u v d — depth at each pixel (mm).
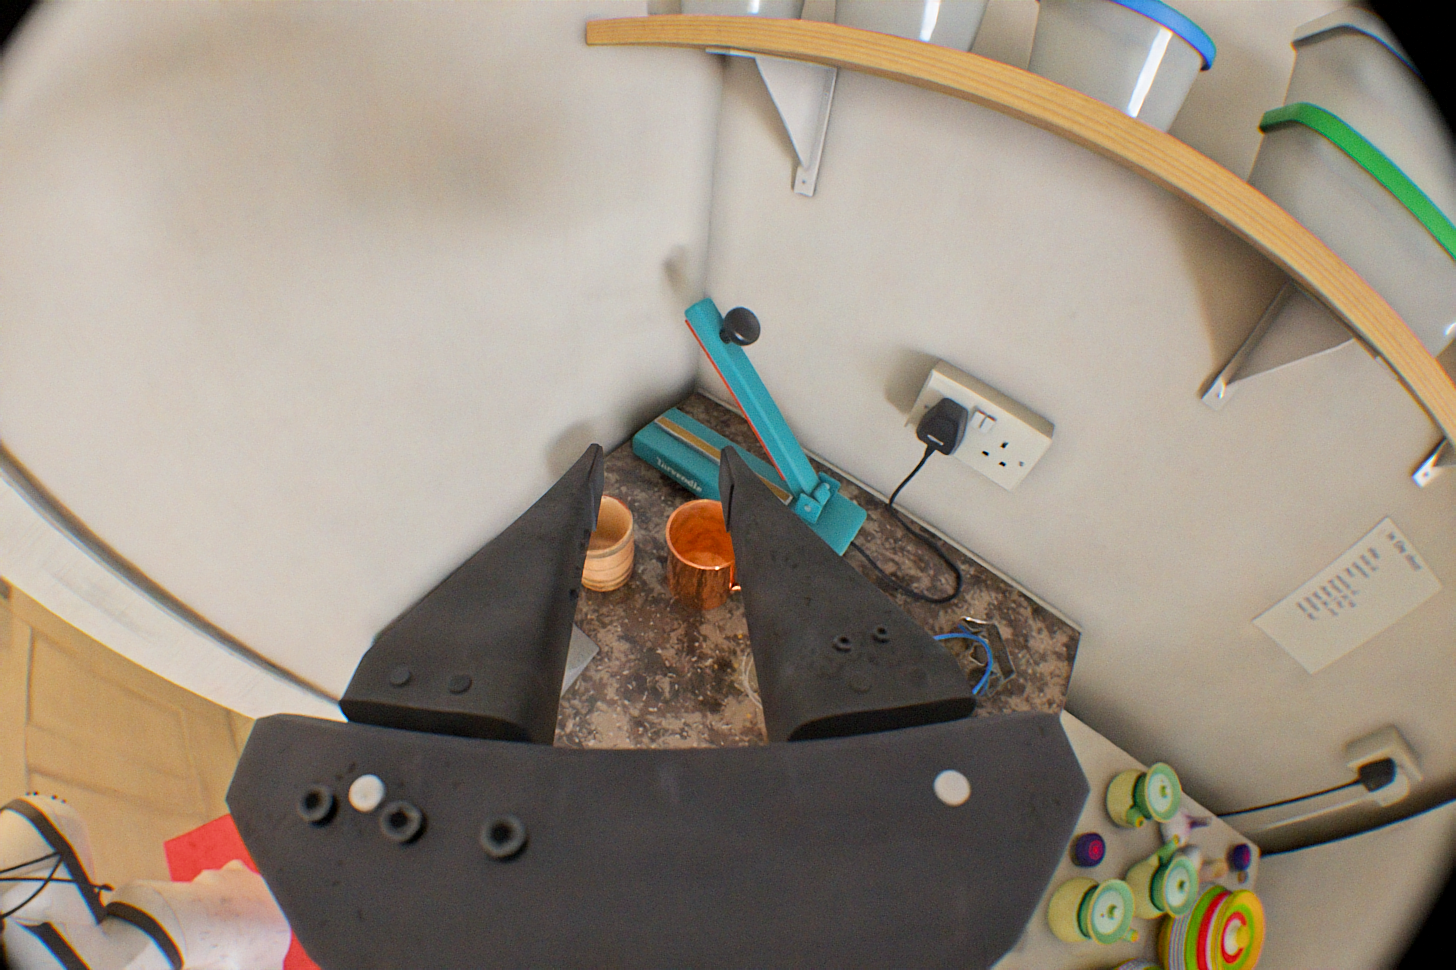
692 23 198
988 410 424
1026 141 273
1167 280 259
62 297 98
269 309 220
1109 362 338
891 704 77
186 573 238
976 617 527
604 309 492
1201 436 302
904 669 84
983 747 65
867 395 557
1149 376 316
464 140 259
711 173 483
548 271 401
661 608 513
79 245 94
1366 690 205
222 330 198
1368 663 201
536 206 346
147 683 725
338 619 401
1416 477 124
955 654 496
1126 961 256
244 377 227
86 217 91
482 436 453
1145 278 273
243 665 299
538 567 106
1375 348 77
